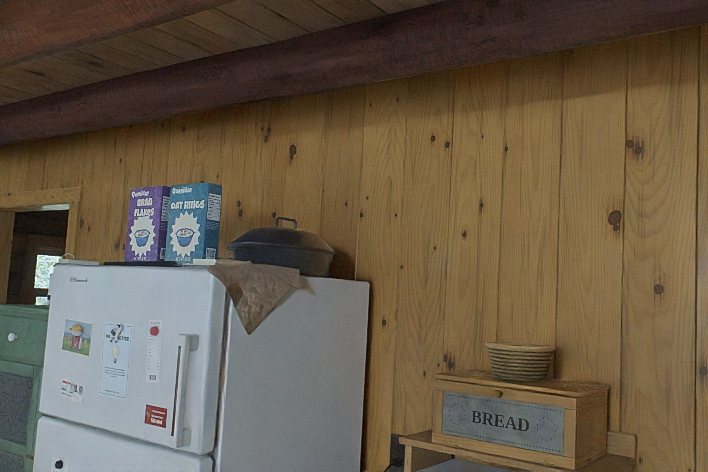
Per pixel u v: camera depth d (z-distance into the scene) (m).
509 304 2.087
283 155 2.712
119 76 2.589
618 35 1.562
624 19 1.514
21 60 1.979
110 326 1.981
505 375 1.801
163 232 2.283
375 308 2.375
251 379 1.862
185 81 2.321
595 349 1.923
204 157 2.991
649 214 1.877
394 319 2.325
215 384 1.755
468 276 2.178
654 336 1.837
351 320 2.243
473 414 1.784
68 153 3.634
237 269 1.827
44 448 2.109
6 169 4.003
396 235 2.356
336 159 2.550
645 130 1.907
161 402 1.814
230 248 2.043
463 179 2.226
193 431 1.731
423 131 2.337
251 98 2.228
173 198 2.261
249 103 2.851
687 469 1.759
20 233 5.185
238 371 1.822
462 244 2.203
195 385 1.745
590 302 1.945
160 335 1.845
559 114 2.058
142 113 2.514
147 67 2.463
